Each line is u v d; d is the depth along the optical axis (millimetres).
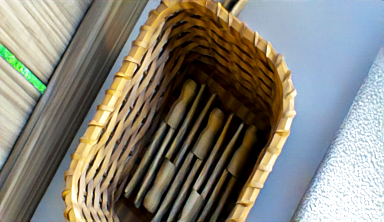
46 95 636
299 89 654
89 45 642
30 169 644
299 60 661
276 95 596
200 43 649
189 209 631
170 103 675
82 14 645
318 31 662
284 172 641
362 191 566
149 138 667
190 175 638
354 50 650
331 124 640
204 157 643
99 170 627
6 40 558
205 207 629
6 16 545
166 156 647
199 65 676
